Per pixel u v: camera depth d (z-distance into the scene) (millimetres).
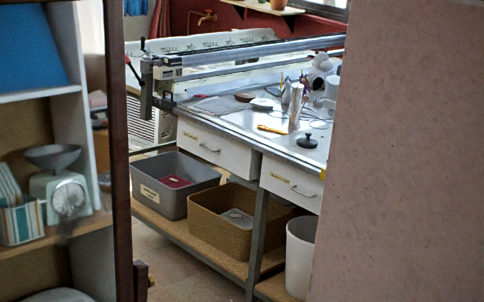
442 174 430
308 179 2497
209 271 3344
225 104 3001
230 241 3090
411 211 453
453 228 432
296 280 2800
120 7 1322
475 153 410
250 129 2746
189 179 3738
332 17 4248
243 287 2990
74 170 1346
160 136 4624
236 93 3145
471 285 431
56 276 1376
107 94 1359
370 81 456
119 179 1419
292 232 2903
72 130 1322
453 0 401
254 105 3022
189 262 3409
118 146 1398
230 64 3747
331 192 503
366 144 470
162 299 3085
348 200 492
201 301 3094
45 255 1345
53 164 1310
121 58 1352
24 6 1193
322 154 2545
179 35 5351
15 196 1268
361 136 471
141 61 3007
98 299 1467
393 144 453
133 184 3580
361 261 495
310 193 2504
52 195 1324
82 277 1423
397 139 450
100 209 1414
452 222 432
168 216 3409
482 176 410
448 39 408
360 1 449
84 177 1367
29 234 1309
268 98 3190
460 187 422
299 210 3650
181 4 5255
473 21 394
